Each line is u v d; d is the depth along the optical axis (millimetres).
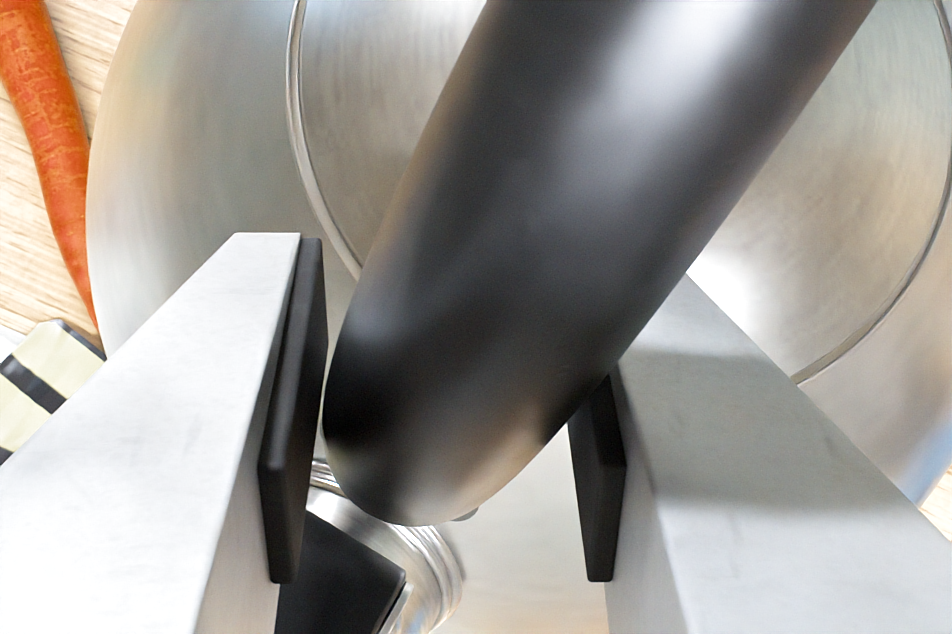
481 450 83
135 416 81
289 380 91
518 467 89
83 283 435
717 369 88
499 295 71
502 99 66
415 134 142
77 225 435
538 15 64
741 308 144
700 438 79
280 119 150
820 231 145
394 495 94
